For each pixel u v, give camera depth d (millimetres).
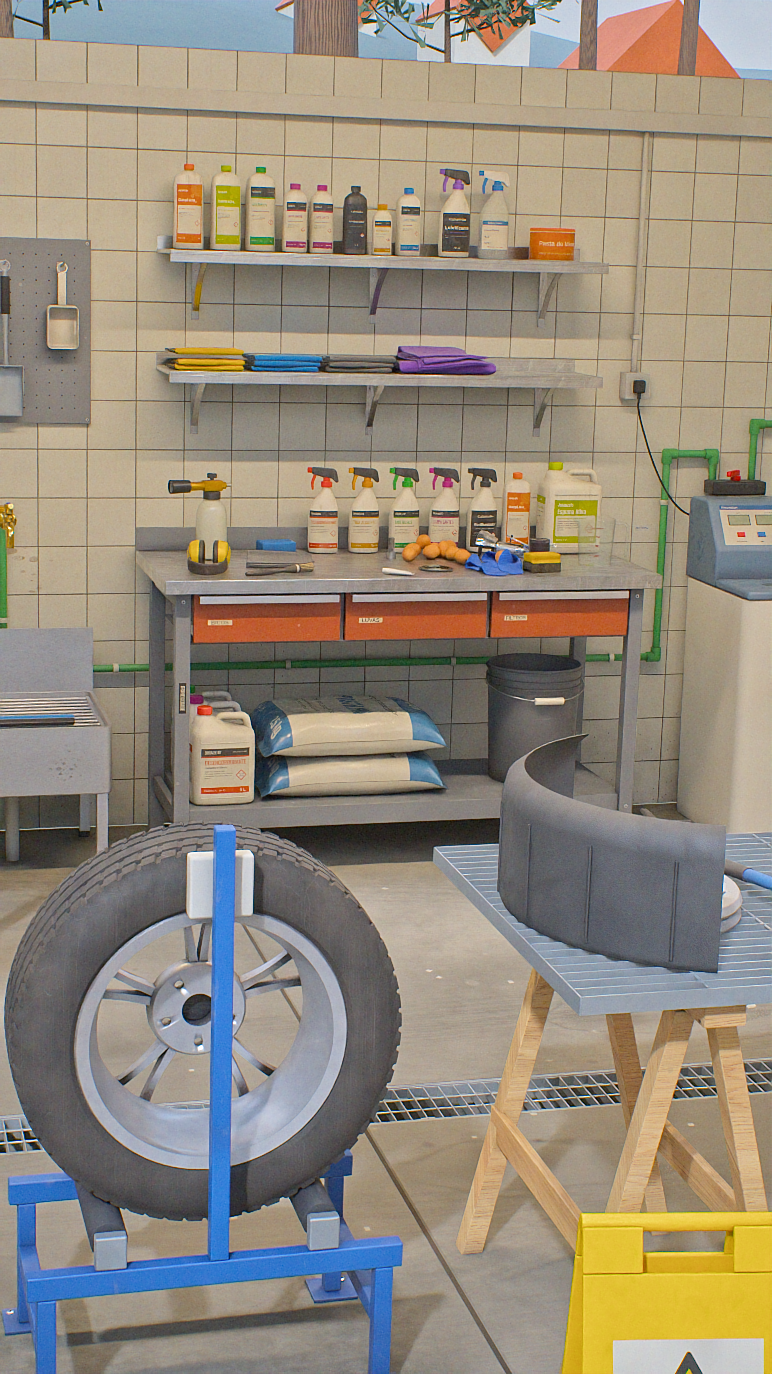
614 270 6709
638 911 3252
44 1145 3272
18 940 5545
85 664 6447
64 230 6244
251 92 6262
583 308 6709
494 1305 3710
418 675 6819
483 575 6128
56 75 6148
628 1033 3888
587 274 6689
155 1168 3313
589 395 6774
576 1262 2765
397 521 6489
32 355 6277
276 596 5955
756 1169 3375
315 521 6428
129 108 6220
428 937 5672
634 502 6890
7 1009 3303
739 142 6730
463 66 6451
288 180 6384
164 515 6496
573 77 6546
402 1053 4852
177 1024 3424
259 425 6515
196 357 6417
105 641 6532
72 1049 3242
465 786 6437
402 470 6478
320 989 3378
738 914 3493
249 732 6120
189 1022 3441
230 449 6507
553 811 3347
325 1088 3365
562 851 3327
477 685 6879
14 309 6236
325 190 6314
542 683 6372
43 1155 4257
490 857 3825
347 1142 3397
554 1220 3553
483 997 5231
